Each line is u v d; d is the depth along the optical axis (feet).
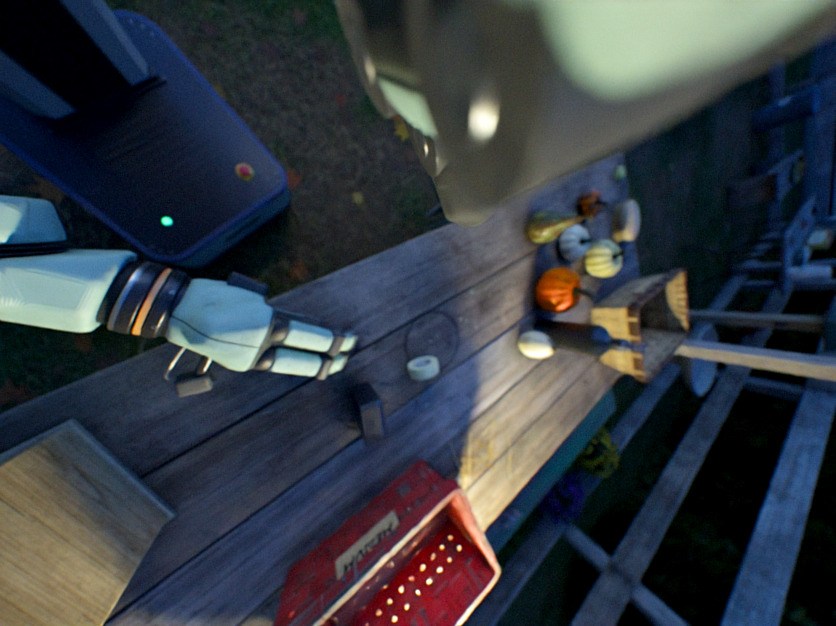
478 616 5.183
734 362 2.262
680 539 6.693
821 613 5.441
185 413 1.006
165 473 0.990
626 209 2.246
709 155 10.199
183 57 2.221
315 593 1.053
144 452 0.957
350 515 1.364
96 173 2.033
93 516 0.774
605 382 2.531
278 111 3.268
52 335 2.525
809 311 11.327
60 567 0.654
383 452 1.429
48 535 0.666
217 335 0.605
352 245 3.833
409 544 1.540
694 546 6.369
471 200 0.274
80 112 1.944
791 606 5.597
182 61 2.218
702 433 6.598
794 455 5.510
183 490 1.021
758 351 2.154
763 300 14.033
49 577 0.628
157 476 0.980
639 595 4.664
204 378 0.755
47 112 1.814
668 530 6.945
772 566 4.339
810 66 16.227
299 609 1.015
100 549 0.746
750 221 13.654
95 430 0.892
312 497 1.263
